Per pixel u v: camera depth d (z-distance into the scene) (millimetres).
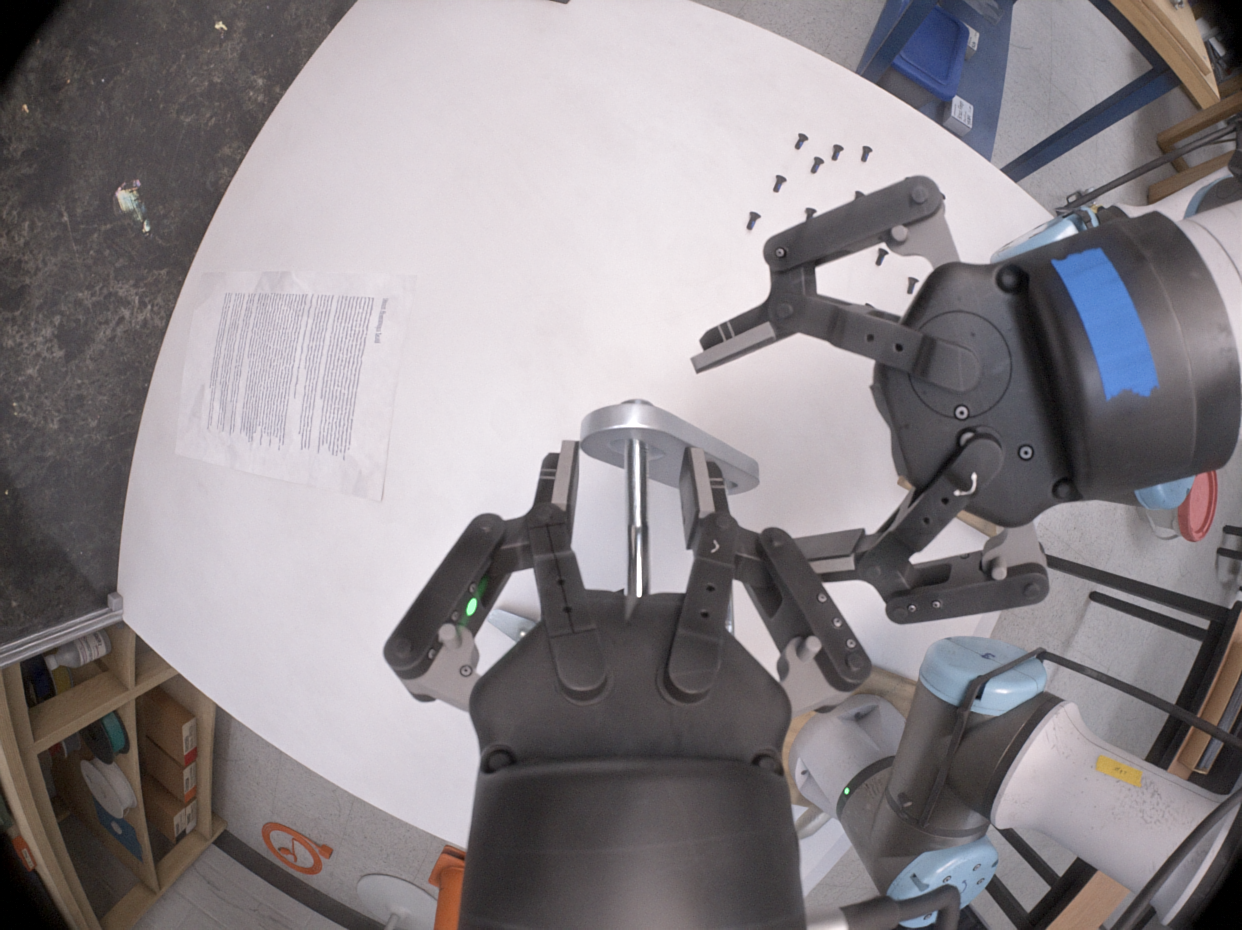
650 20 375
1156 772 113
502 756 93
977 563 136
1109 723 1254
